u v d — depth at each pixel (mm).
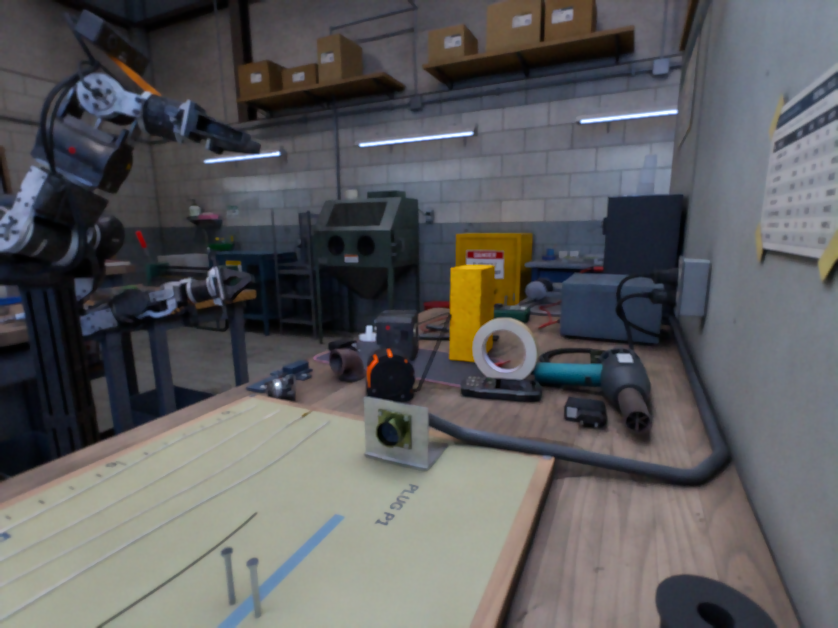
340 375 833
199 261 5401
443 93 4136
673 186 1821
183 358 4081
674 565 359
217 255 4988
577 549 378
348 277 4345
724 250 680
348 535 372
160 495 430
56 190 570
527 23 3463
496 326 770
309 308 5319
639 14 3492
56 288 847
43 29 4978
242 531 378
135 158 5844
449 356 909
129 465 483
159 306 1115
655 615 313
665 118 3418
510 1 3489
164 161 5952
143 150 5930
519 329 753
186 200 5905
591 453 489
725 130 756
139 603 306
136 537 372
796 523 331
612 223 1312
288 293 4959
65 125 587
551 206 3901
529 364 756
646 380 643
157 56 5859
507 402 697
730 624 245
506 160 3997
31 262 626
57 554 353
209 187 5676
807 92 373
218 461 493
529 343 750
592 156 3687
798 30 420
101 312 1022
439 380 792
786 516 351
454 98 4076
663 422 620
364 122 4547
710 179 874
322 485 445
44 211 582
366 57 4567
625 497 450
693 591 261
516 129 3911
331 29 4492
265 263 4776
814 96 357
